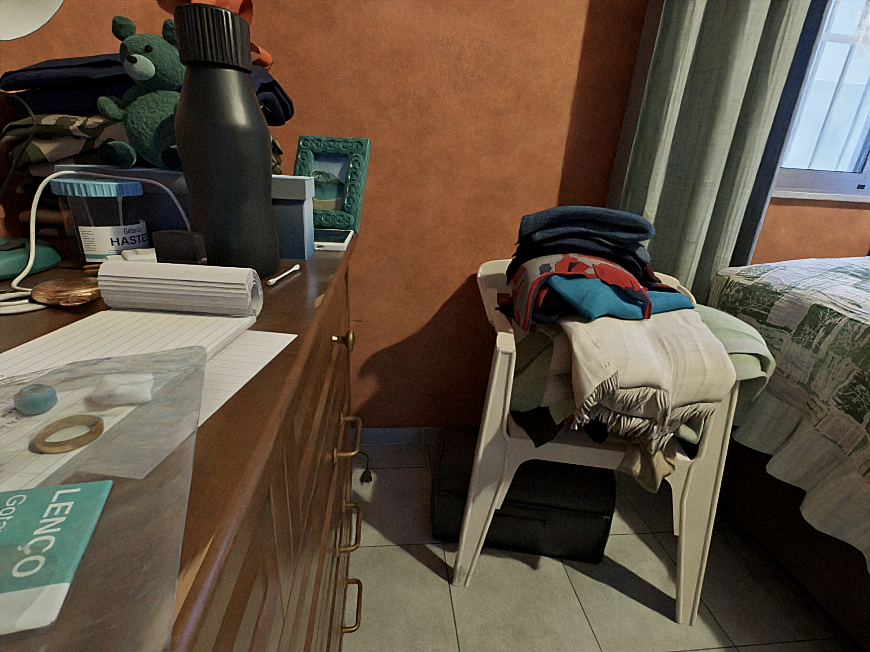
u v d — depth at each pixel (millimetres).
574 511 1099
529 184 1311
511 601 1040
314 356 308
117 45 787
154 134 466
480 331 1475
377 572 1093
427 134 1228
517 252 1109
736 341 882
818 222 1464
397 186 1271
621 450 935
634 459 905
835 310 940
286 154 1207
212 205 392
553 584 1089
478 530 1025
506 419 946
